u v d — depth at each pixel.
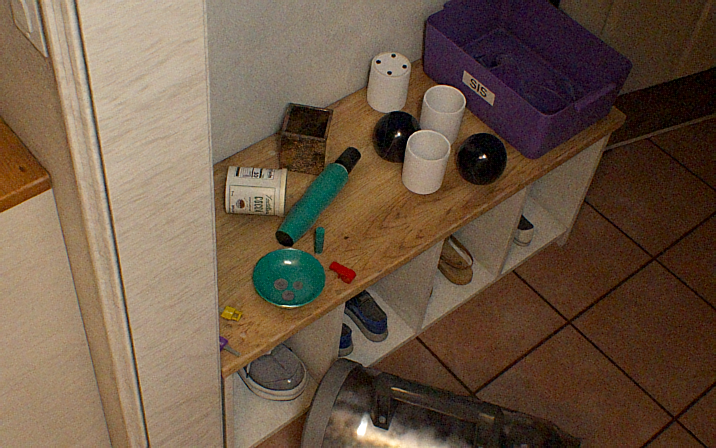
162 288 1.368
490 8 2.209
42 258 1.439
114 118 1.080
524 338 2.308
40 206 1.363
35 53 1.125
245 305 1.749
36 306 1.505
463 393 2.202
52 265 1.465
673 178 2.674
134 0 0.987
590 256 2.479
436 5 2.111
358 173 1.969
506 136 2.045
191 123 1.173
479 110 2.074
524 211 2.455
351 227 1.881
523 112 1.958
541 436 1.734
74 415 1.789
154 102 1.106
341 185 1.901
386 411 1.757
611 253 2.491
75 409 1.778
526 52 2.237
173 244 1.315
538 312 2.358
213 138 1.902
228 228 1.854
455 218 1.916
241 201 1.819
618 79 2.015
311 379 2.107
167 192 1.231
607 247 2.502
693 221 2.582
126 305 1.344
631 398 2.230
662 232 2.549
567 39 2.142
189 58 1.096
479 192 1.964
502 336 2.306
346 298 1.796
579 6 2.182
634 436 2.170
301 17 1.836
